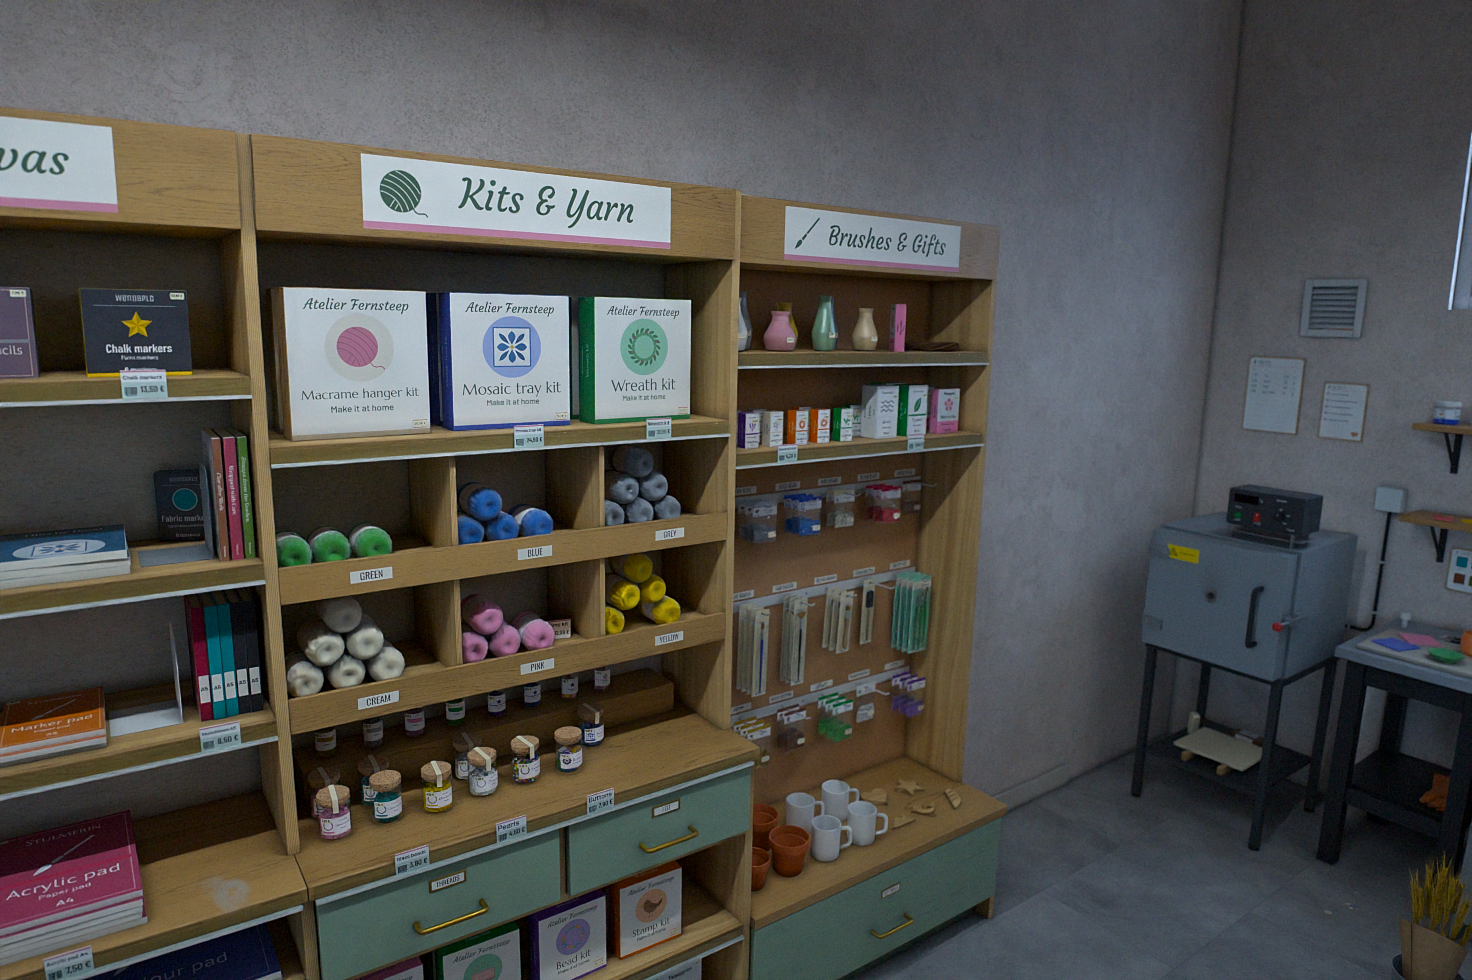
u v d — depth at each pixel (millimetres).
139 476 1675
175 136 1377
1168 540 3362
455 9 1882
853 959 2464
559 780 1960
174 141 1377
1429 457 3263
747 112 2339
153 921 1461
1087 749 3798
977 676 3273
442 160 1616
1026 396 3189
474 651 1872
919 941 2740
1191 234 3660
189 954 1633
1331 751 3619
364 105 1810
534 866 1830
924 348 2602
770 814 2559
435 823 1780
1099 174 3243
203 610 1574
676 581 2339
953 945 2728
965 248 2527
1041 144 3032
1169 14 3350
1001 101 2887
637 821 1964
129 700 1669
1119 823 3422
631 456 2022
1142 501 3747
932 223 2437
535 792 1908
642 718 2277
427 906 1706
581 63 2060
